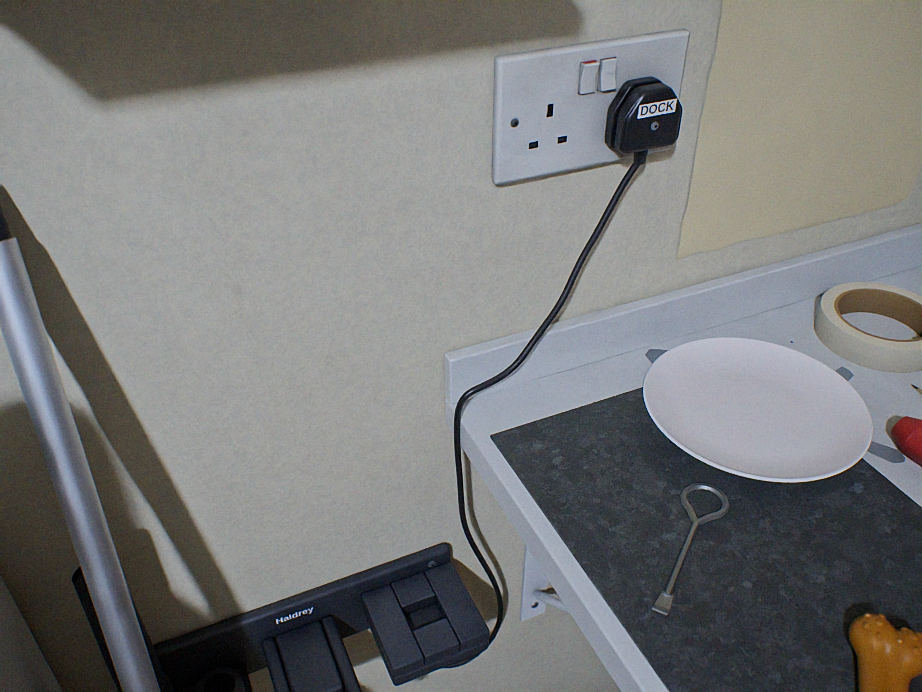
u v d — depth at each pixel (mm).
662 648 470
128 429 553
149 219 479
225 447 596
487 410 642
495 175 551
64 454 462
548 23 516
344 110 492
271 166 492
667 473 581
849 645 471
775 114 636
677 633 477
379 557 738
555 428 620
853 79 650
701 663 462
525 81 519
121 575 498
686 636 476
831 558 520
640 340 699
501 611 803
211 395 566
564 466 588
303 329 567
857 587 503
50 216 455
